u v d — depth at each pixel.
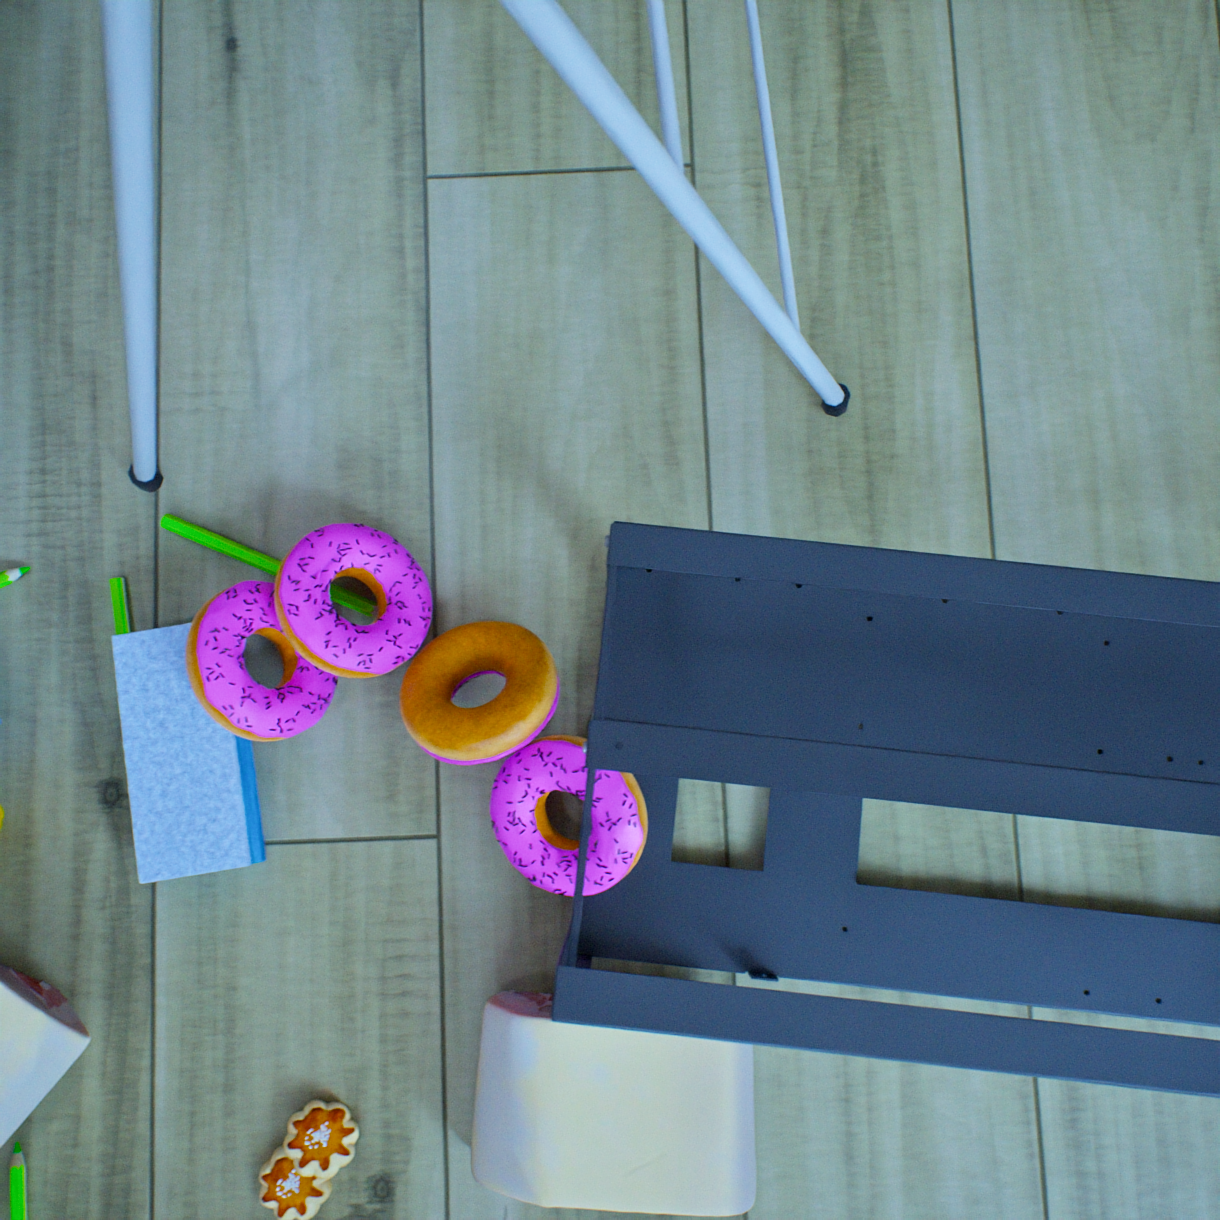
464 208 0.929
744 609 0.873
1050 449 0.897
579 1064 0.764
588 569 0.893
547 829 0.838
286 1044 0.855
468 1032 0.853
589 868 0.813
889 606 0.872
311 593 0.822
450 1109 0.847
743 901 0.848
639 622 0.874
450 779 0.875
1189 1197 0.831
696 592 0.876
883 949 0.842
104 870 0.872
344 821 0.873
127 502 0.905
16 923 0.869
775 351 0.910
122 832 0.875
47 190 0.937
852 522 0.893
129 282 0.563
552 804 0.872
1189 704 0.859
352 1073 0.851
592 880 0.815
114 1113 0.851
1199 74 0.931
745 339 0.912
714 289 0.917
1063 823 0.863
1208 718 0.857
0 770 0.882
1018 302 0.912
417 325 0.918
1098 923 0.841
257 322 0.921
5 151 0.942
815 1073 0.845
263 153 0.938
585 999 0.622
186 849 0.828
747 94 0.936
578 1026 0.767
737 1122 0.768
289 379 0.915
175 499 0.905
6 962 0.865
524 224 0.927
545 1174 0.758
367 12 0.951
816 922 0.845
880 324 0.911
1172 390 0.901
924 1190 0.834
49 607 0.897
